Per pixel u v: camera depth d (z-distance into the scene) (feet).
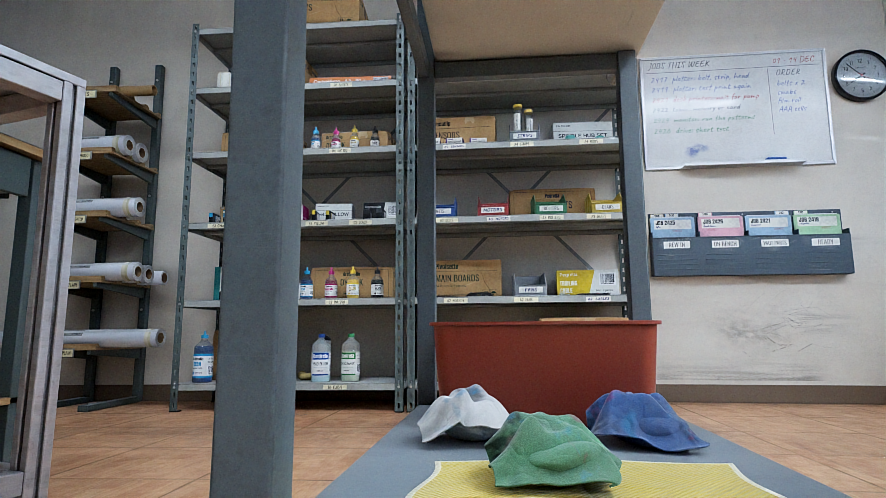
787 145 10.142
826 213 9.925
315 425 7.444
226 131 10.987
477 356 2.206
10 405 4.902
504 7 2.680
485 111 10.660
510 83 9.586
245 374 0.846
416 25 2.694
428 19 2.776
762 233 9.957
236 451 0.831
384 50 10.612
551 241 10.314
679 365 9.803
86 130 11.484
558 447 1.307
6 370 4.934
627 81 3.062
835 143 10.115
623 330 2.146
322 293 9.636
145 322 10.659
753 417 7.962
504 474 1.282
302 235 10.533
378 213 9.249
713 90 10.406
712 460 1.607
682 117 10.385
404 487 1.335
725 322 9.839
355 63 11.041
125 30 11.737
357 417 8.129
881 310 9.646
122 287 10.085
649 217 10.205
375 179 10.789
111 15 11.816
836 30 10.408
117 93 10.010
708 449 1.758
